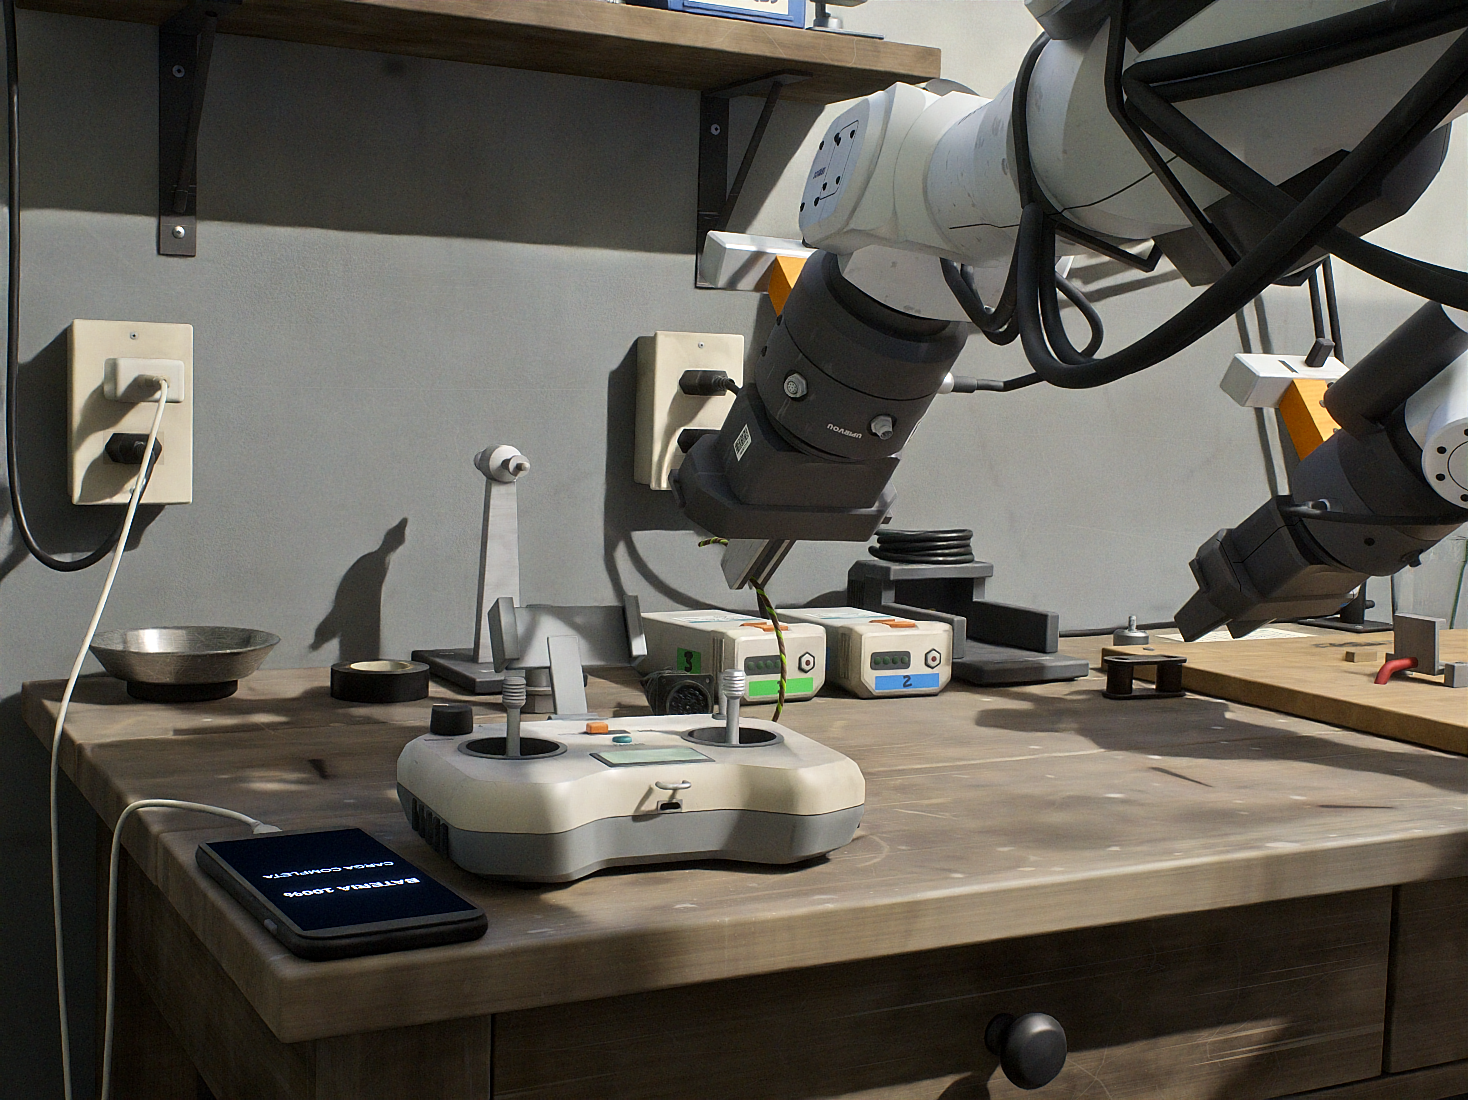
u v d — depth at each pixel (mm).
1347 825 911
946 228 757
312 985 641
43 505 1207
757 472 933
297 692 1188
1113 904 812
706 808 779
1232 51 514
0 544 1197
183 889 774
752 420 935
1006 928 785
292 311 1272
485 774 748
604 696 1209
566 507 1383
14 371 1107
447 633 1348
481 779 739
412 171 1302
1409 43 481
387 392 1309
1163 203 610
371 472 1309
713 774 781
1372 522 1047
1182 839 871
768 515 956
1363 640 1478
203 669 1123
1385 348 1034
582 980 691
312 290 1277
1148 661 1264
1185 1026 904
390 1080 700
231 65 1237
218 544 1263
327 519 1297
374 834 831
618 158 1376
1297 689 1219
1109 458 1626
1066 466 1604
